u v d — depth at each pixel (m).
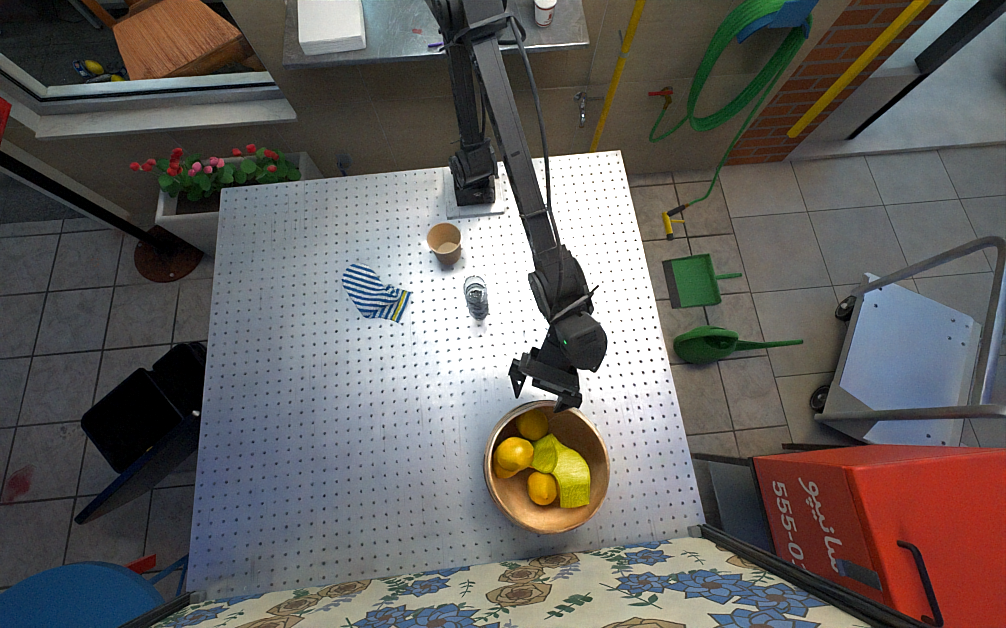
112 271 1.972
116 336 1.883
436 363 0.940
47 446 1.747
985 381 1.096
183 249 1.974
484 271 1.003
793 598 0.531
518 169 0.567
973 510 0.912
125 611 0.961
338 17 1.099
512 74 1.464
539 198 0.585
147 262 1.958
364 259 1.011
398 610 0.645
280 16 1.193
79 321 1.901
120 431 1.317
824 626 0.459
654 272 1.984
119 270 1.973
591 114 1.691
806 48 1.477
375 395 0.919
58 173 1.711
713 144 1.959
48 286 1.950
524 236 1.030
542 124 0.542
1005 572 0.878
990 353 1.118
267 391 0.920
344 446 0.888
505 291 0.989
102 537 1.651
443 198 1.060
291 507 0.854
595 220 1.044
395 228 1.035
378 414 0.907
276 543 0.835
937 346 1.719
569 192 1.066
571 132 1.784
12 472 1.717
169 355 1.319
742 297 1.953
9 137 1.521
